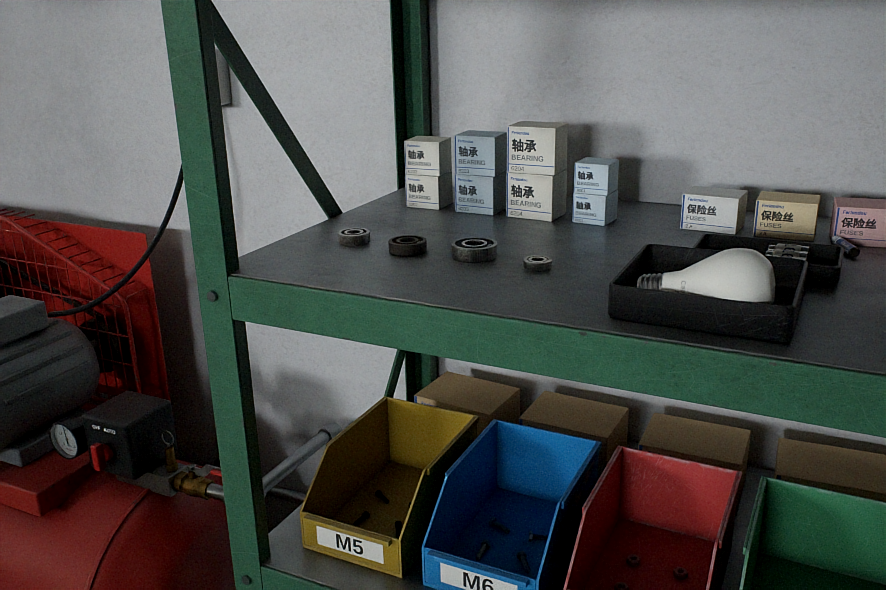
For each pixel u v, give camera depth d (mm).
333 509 1007
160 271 1497
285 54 1238
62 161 1521
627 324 673
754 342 633
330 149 1255
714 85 987
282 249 896
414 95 1155
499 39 1086
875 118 924
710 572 780
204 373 1528
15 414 1231
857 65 916
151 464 1227
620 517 991
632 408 1165
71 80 1448
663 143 1034
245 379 867
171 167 1408
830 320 671
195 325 1500
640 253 755
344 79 1207
